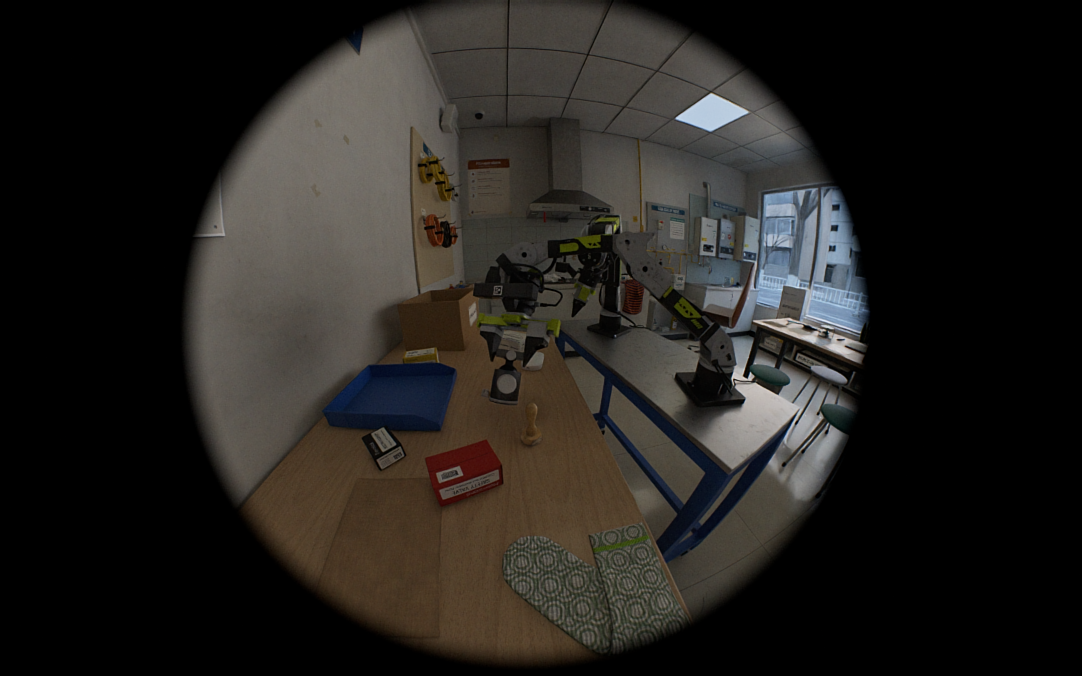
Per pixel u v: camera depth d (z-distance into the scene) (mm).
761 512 632
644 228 2675
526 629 129
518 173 2374
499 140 2220
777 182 1940
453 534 240
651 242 2721
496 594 167
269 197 294
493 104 1678
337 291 571
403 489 299
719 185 2496
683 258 2817
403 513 258
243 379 257
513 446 413
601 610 140
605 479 325
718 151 2042
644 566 179
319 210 459
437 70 1114
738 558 491
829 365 1346
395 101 730
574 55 1034
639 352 715
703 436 336
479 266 2688
